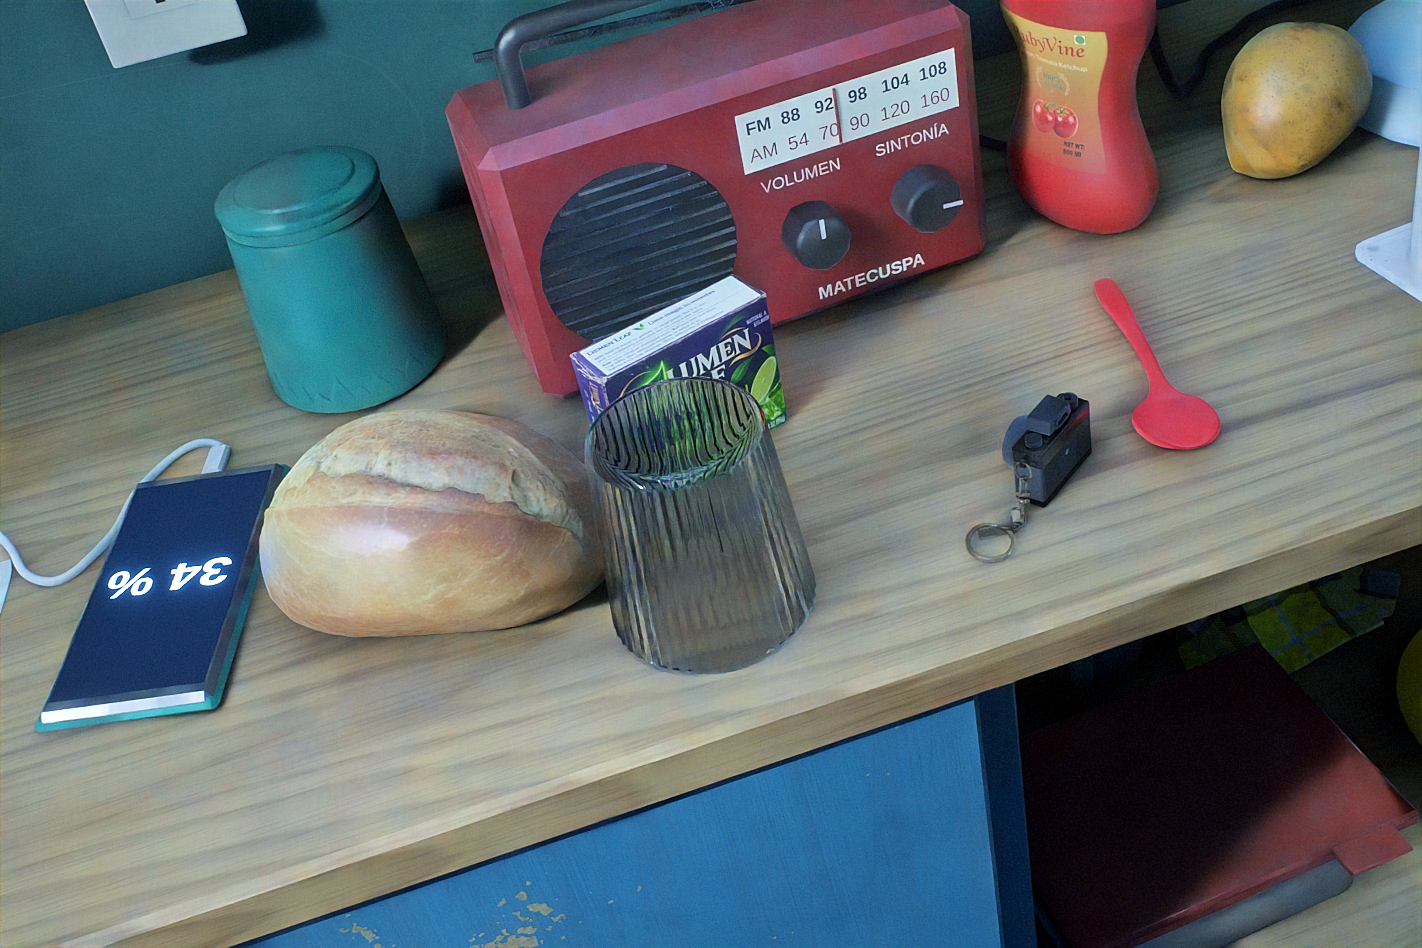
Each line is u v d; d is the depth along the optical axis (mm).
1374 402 715
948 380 773
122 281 964
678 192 757
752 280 801
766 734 630
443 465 652
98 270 956
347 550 641
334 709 662
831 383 785
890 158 791
